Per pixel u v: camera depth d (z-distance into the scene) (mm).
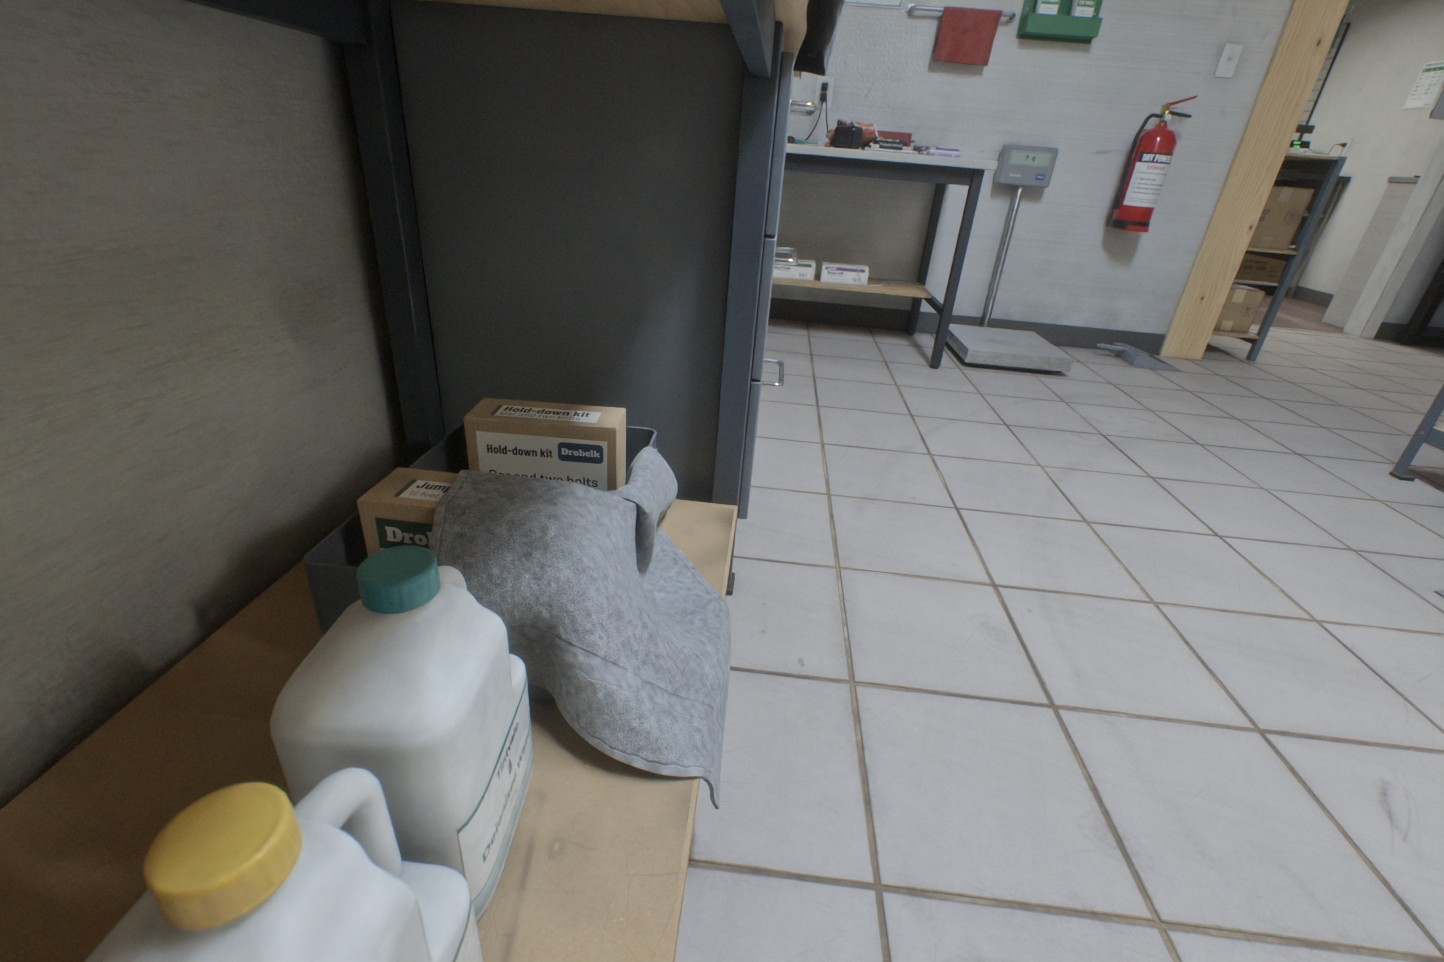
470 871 440
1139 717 952
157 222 636
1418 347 3741
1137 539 1433
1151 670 1045
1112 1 2491
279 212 789
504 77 859
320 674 386
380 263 937
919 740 881
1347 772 887
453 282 986
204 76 670
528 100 869
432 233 956
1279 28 2484
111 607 630
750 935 644
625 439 911
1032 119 2683
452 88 870
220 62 687
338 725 369
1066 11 2510
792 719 896
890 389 2270
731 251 889
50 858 489
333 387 922
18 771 562
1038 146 2723
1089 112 2655
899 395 2217
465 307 1001
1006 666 1027
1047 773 847
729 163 882
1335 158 2706
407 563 416
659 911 488
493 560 599
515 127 884
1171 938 672
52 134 537
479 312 1003
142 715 609
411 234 939
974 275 2970
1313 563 1396
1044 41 2564
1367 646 1146
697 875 693
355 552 686
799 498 1485
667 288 963
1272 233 2900
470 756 412
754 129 821
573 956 456
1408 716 994
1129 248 2866
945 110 2695
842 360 2559
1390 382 2922
